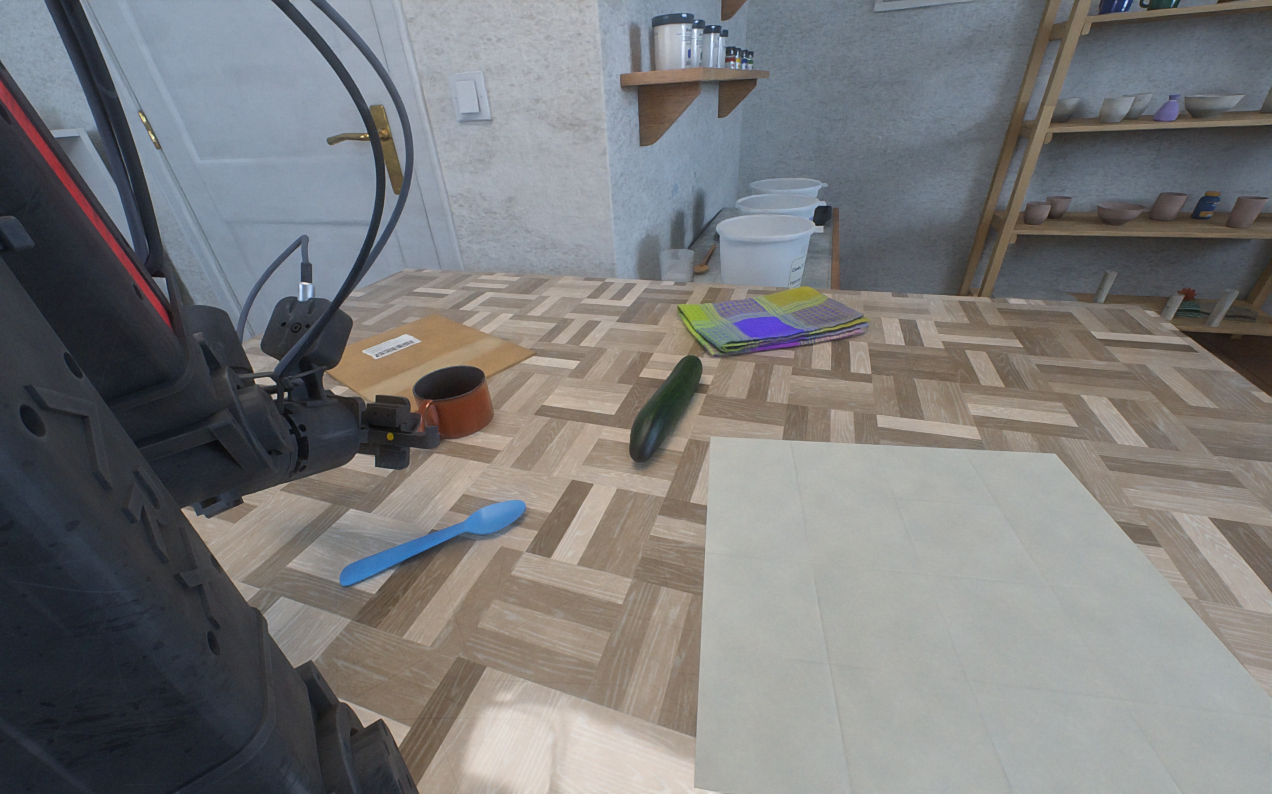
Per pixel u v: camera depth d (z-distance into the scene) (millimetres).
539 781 275
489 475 502
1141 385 563
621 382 645
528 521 444
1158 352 622
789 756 277
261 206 1402
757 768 273
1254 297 2093
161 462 221
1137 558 371
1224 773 258
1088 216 2091
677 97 1087
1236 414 508
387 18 1003
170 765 108
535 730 297
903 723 287
